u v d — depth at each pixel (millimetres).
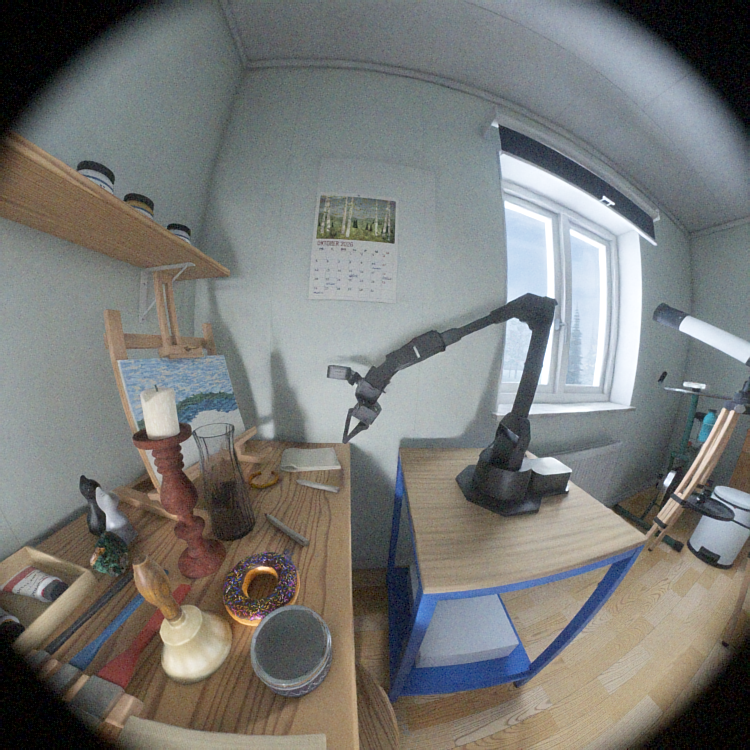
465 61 438
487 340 763
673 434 1141
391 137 585
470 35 332
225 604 168
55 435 202
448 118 585
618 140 544
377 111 554
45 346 185
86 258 232
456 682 330
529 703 279
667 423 1110
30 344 160
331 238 634
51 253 166
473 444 829
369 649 507
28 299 147
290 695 99
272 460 576
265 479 479
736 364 677
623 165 666
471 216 676
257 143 530
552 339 1005
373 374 419
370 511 823
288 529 322
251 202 577
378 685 222
